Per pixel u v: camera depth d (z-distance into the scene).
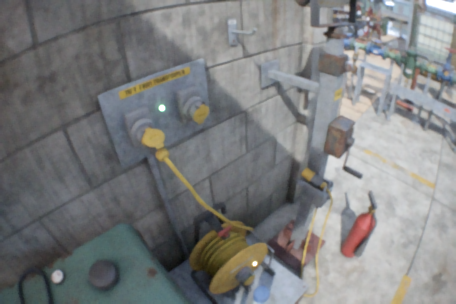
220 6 0.709
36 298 0.359
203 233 1.187
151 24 0.589
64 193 0.596
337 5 0.706
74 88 0.517
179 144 0.849
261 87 1.016
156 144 0.585
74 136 0.565
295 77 0.924
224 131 0.979
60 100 0.501
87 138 0.597
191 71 0.733
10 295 0.339
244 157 1.149
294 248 1.407
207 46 0.750
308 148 1.497
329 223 1.547
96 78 0.550
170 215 0.915
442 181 1.669
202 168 0.980
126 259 0.492
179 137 0.812
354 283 1.139
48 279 0.412
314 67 1.153
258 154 1.223
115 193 0.734
